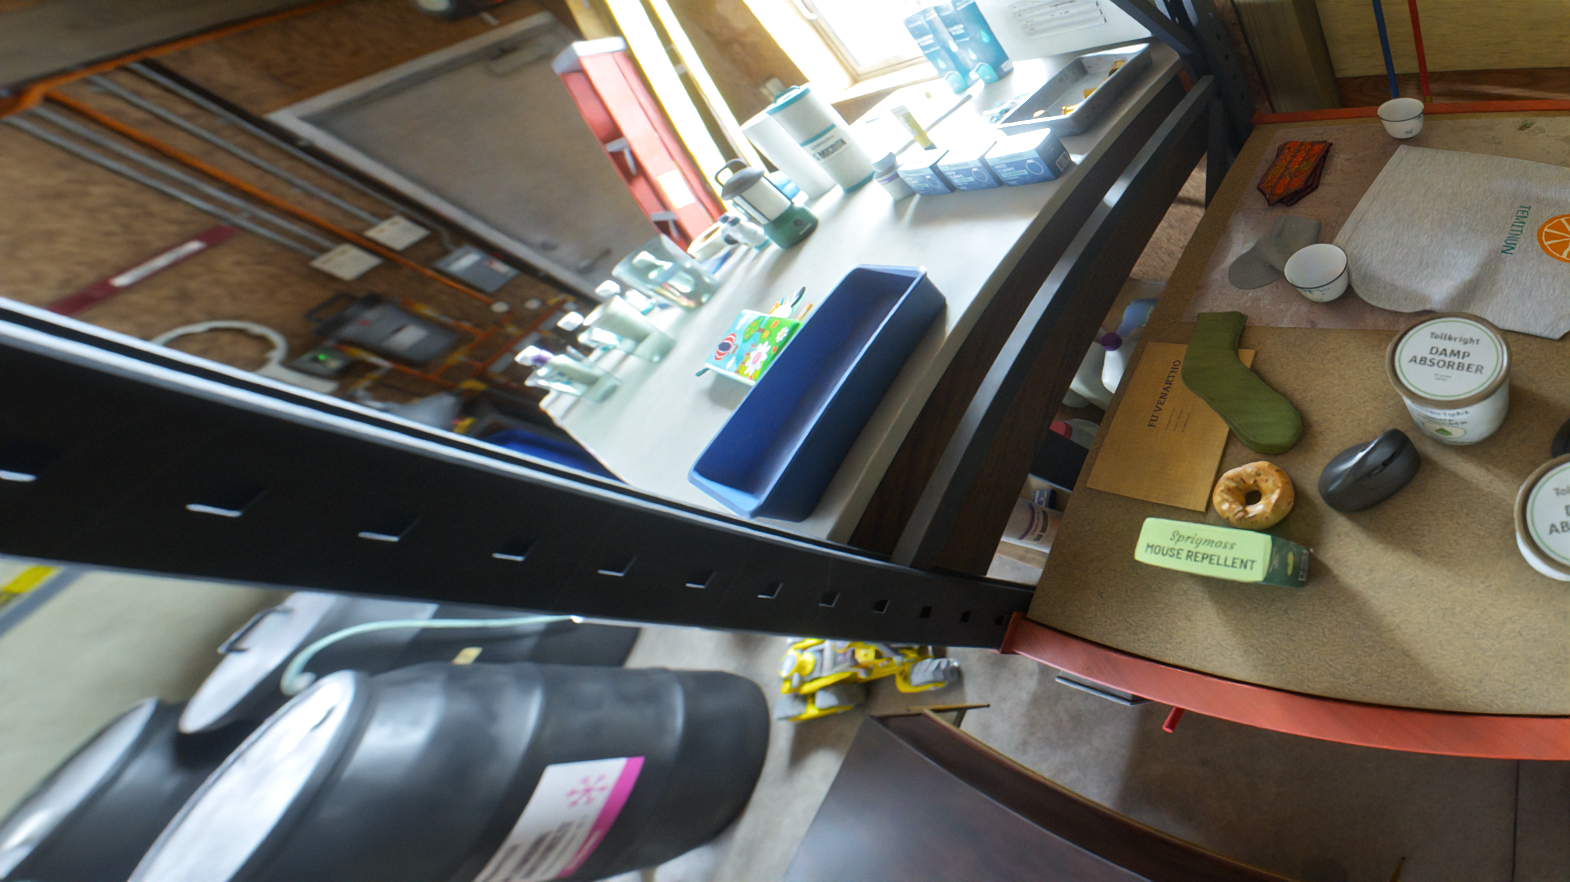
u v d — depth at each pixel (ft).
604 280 4.022
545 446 2.679
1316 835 2.255
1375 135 3.335
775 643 2.861
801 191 2.848
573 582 0.347
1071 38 3.311
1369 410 1.954
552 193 3.409
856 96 4.335
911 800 1.557
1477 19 4.171
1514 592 1.399
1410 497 1.680
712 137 5.023
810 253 2.176
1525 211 2.667
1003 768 2.024
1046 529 2.784
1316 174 3.057
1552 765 2.582
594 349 3.670
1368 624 1.352
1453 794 2.475
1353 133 3.380
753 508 0.884
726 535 0.607
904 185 2.426
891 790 1.576
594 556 0.387
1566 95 4.668
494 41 2.545
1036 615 1.333
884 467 1.259
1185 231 5.832
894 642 0.885
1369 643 1.304
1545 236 2.518
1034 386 2.047
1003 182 2.389
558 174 3.473
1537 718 1.090
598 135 2.675
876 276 1.746
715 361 1.453
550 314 3.117
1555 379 1.977
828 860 1.196
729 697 2.151
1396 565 1.499
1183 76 3.311
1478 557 1.499
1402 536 1.574
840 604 0.790
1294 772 2.625
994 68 3.574
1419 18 4.199
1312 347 2.197
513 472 0.320
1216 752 2.723
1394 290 2.371
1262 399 1.966
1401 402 1.970
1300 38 3.907
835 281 1.949
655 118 2.828
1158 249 6.160
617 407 1.342
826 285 1.933
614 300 1.634
